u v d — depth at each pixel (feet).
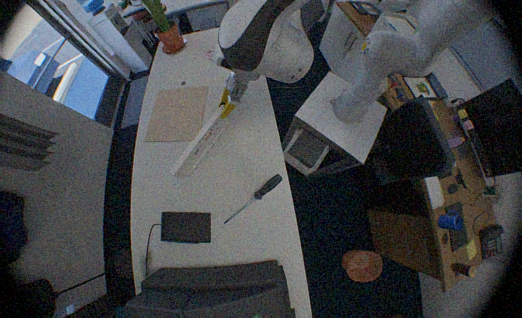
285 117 5.202
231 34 0.510
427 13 0.596
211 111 1.769
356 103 1.675
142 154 1.623
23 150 1.509
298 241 1.284
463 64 2.045
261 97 1.807
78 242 2.948
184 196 1.454
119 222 4.175
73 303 2.126
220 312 0.725
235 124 1.697
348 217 4.053
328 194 4.308
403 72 1.066
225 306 0.747
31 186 2.060
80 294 2.416
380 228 3.323
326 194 4.311
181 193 1.465
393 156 2.428
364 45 1.068
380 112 2.075
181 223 1.332
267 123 1.686
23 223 1.562
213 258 1.257
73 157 3.351
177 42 2.108
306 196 4.322
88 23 3.493
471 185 1.885
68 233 2.740
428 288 2.770
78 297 2.326
